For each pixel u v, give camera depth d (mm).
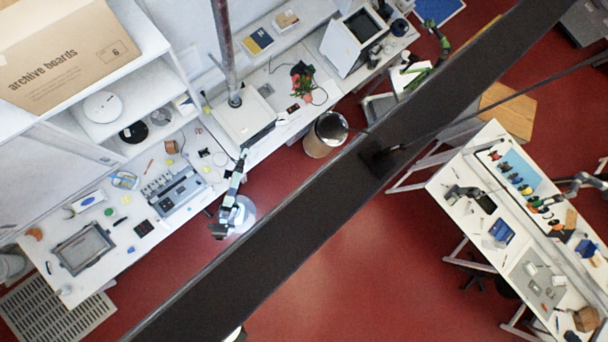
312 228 272
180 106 1655
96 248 2203
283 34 2000
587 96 4601
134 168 2406
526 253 2769
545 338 3408
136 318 2823
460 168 2834
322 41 2648
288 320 3076
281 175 3393
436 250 3566
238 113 2237
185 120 1806
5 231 1508
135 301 2850
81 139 1244
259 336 2992
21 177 1189
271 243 262
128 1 1146
